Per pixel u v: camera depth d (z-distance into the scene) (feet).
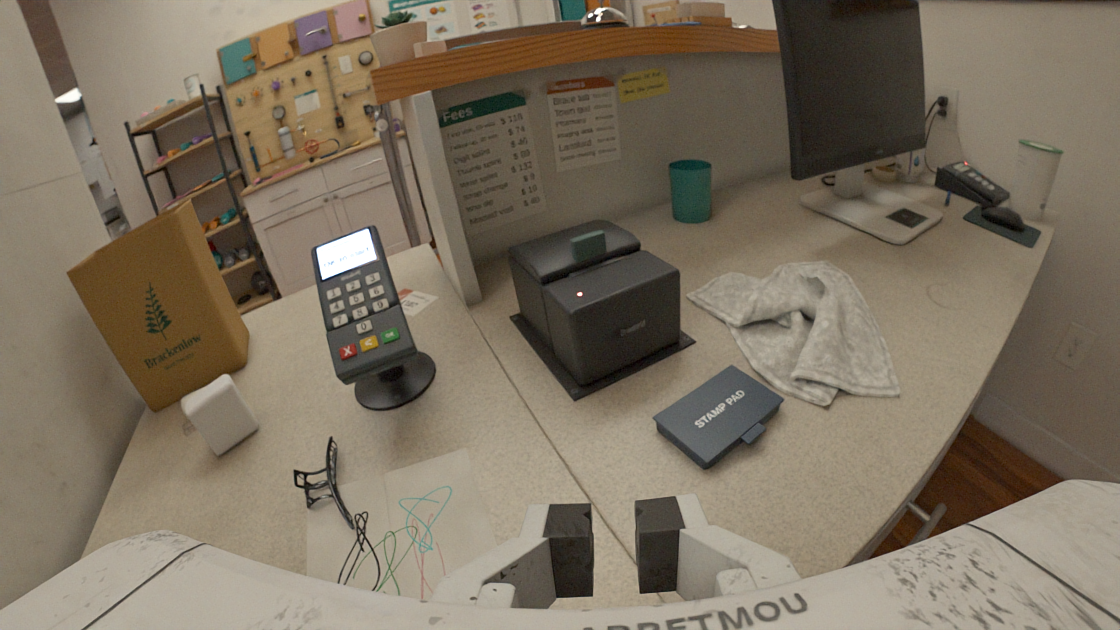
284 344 1.942
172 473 1.202
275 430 1.401
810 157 1.836
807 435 1.076
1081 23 1.348
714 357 1.437
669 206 2.662
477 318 1.878
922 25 2.500
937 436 0.918
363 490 1.144
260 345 1.972
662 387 1.361
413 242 4.248
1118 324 1.671
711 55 2.383
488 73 1.627
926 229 1.936
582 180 2.397
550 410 1.354
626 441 1.200
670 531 0.257
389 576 0.895
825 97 1.749
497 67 1.631
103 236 1.622
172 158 5.565
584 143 2.301
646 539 0.259
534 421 1.323
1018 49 1.826
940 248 1.772
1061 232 1.997
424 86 1.542
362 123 7.805
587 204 2.476
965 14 2.087
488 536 0.989
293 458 1.272
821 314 1.338
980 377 1.028
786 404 1.192
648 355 1.472
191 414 1.169
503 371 1.552
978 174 2.418
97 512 1.041
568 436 1.251
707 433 1.108
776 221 2.286
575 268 1.457
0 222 0.876
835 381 1.161
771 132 2.872
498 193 2.218
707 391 1.241
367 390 1.525
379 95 1.480
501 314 1.877
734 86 2.558
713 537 0.237
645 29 1.810
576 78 2.118
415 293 2.166
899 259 1.751
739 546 0.219
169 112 5.193
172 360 1.557
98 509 1.054
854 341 1.269
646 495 1.034
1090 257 1.805
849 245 1.940
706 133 2.623
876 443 0.978
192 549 0.169
